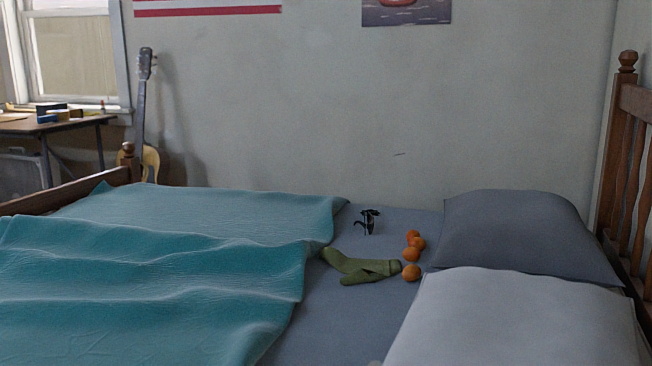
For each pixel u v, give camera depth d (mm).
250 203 1984
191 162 2990
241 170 2898
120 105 3026
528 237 1288
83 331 1093
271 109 2747
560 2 2198
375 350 1035
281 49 2645
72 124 2645
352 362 994
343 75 2576
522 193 1615
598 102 2248
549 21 2229
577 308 913
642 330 1233
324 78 2611
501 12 2280
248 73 2736
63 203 2005
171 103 2933
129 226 1569
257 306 1132
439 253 1308
